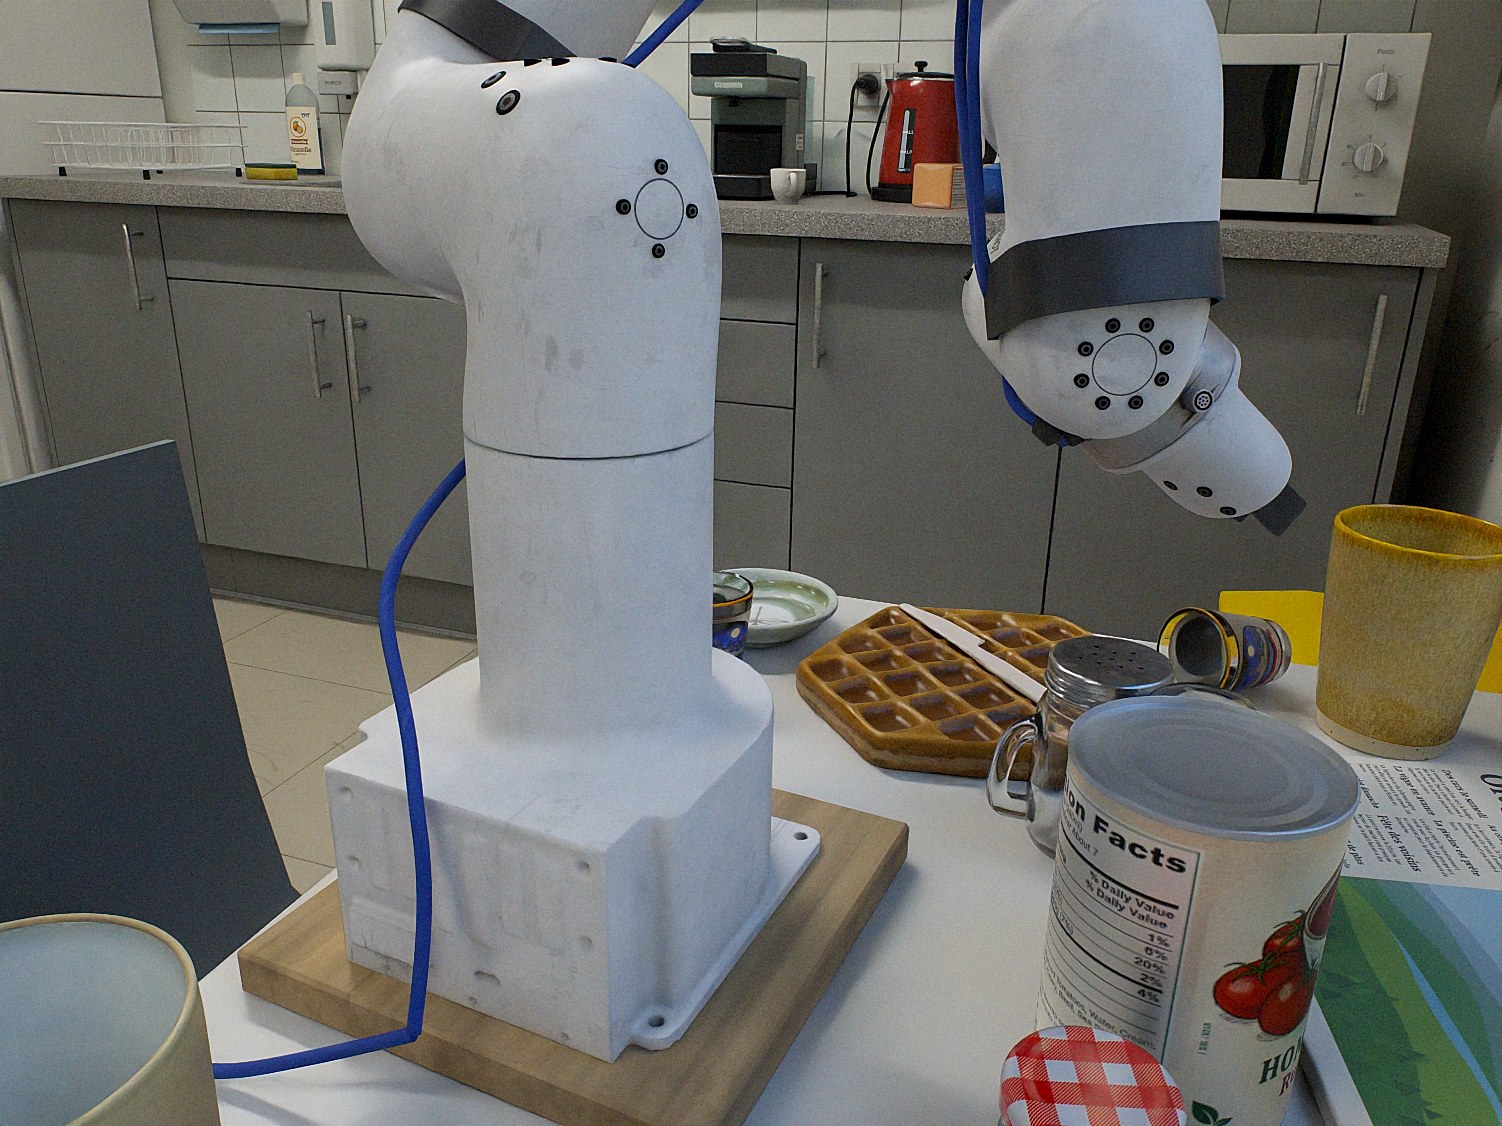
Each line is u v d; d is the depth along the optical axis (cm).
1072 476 188.0
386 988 38.0
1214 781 33.4
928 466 195.6
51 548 71.2
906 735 54.8
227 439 245.8
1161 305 42.2
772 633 65.3
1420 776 53.9
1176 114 39.5
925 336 188.9
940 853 48.9
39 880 71.7
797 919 41.7
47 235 244.9
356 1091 36.2
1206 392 48.2
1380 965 41.4
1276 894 31.2
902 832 47.2
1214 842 30.8
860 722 56.1
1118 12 38.6
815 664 62.5
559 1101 34.6
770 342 198.1
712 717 39.6
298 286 227.4
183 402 246.7
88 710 74.0
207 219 229.7
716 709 40.1
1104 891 33.2
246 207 220.8
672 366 34.2
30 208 244.1
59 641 72.0
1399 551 53.3
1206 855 31.0
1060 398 44.5
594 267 32.0
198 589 81.0
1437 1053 37.4
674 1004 36.5
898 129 210.7
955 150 211.5
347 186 40.0
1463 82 201.7
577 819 34.0
